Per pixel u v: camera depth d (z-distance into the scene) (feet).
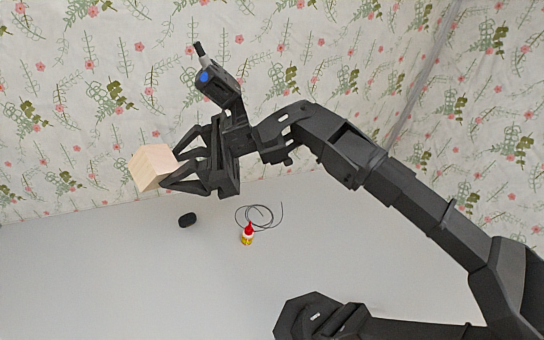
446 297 1.583
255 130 0.898
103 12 1.170
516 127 1.261
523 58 1.065
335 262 1.933
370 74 1.943
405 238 2.073
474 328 0.545
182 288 1.797
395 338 0.785
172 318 1.621
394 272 1.817
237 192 0.833
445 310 1.503
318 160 0.863
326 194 2.543
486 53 1.340
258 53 1.623
